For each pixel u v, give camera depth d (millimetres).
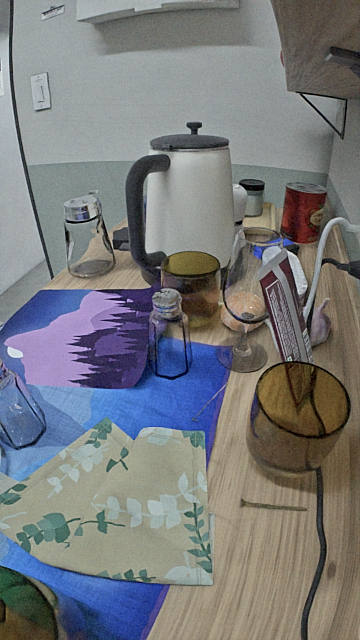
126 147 887
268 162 797
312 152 742
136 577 198
